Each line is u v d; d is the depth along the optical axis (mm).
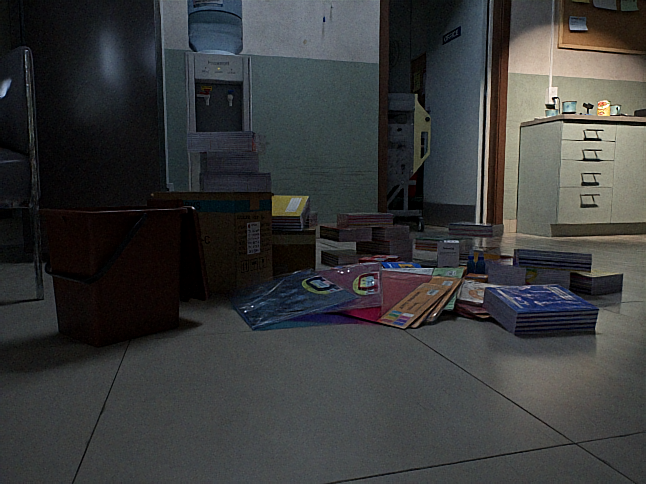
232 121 2409
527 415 691
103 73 2130
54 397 754
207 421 675
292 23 3021
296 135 3097
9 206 1358
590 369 867
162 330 1103
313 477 543
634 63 3720
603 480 537
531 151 3392
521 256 1482
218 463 571
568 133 3122
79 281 972
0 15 5458
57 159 2114
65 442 620
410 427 657
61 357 934
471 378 827
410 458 581
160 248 1073
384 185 3274
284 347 991
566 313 1080
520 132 3520
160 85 2497
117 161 2182
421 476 545
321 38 3078
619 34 3642
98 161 2158
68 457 585
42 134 2090
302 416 689
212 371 861
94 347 993
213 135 1431
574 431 645
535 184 3363
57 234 1038
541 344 1007
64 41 2075
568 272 1437
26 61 1350
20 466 566
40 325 1155
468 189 3752
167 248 1088
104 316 989
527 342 1020
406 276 1384
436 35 4127
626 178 3278
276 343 1017
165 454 591
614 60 3670
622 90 3716
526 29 3450
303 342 1023
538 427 656
